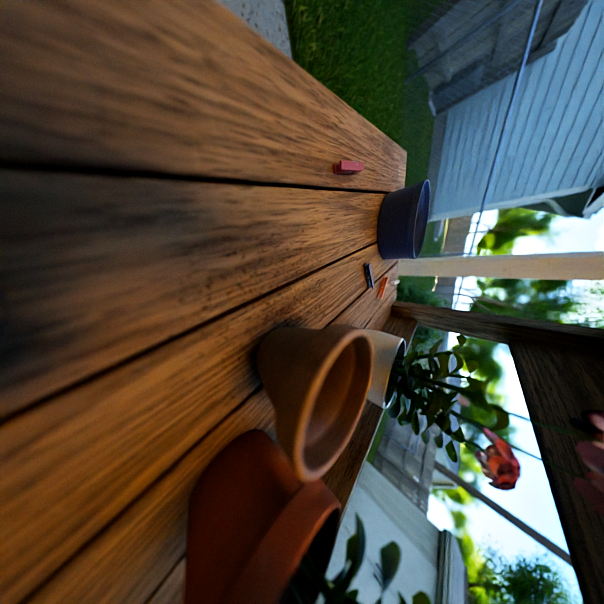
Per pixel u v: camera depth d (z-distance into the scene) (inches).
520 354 13.76
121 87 3.05
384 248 14.30
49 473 3.19
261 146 5.21
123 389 3.77
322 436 5.19
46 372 2.96
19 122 2.43
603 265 19.74
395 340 9.02
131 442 4.05
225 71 4.18
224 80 4.20
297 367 3.65
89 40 2.73
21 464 2.94
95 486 3.70
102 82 2.89
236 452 5.80
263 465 5.34
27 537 3.13
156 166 3.56
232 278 5.23
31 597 3.33
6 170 2.44
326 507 4.40
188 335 4.62
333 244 9.22
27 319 2.74
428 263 32.30
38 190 2.62
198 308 4.64
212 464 5.63
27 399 2.87
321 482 5.33
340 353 6.54
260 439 6.50
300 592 4.41
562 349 13.37
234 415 6.18
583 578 5.75
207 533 4.15
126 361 3.92
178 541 5.38
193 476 5.38
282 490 4.63
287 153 5.97
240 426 6.48
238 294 5.47
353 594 4.84
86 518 3.68
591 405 9.83
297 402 3.21
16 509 2.98
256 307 6.11
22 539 3.09
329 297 9.90
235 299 5.43
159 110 3.45
